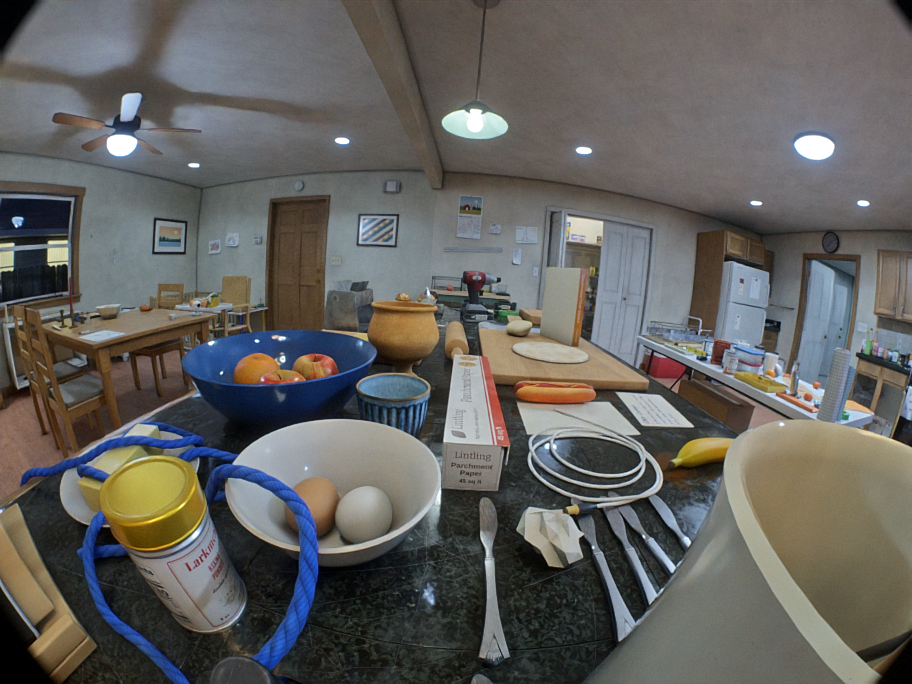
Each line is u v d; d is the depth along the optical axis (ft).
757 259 10.449
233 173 10.829
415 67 4.972
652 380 2.208
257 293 13.232
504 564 0.642
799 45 1.504
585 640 0.412
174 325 4.779
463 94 6.053
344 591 0.512
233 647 0.285
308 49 3.971
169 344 6.594
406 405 1.003
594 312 14.426
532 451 1.157
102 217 6.506
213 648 0.261
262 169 10.909
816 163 4.090
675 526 0.706
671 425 1.418
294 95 5.608
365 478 0.831
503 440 0.935
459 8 3.229
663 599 0.187
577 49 3.916
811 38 1.205
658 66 3.736
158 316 5.276
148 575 0.237
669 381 11.820
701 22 2.273
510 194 12.309
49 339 3.045
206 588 0.309
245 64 3.922
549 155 9.351
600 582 0.565
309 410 1.045
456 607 0.511
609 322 13.348
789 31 1.405
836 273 12.172
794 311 10.031
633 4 2.478
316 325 13.685
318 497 0.632
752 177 6.636
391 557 0.637
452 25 3.663
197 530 0.330
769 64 2.310
